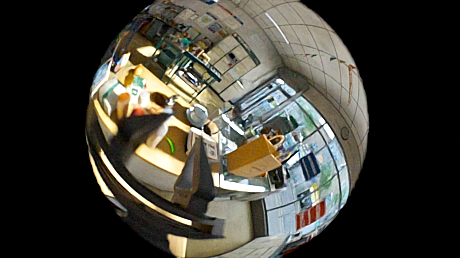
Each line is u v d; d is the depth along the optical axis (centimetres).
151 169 30.8
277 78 369.9
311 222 47.6
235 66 294.6
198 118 47.2
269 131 188.9
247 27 225.7
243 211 148.7
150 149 25.2
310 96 214.3
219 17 191.6
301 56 171.9
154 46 175.3
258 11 126.3
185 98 204.5
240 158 51.0
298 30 91.0
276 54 297.4
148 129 5.8
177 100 48.6
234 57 272.5
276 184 99.7
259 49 289.4
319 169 124.0
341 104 100.7
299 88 246.0
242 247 57.5
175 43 111.7
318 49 83.7
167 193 79.6
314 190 104.6
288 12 53.7
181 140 38.8
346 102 75.7
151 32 133.1
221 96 369.6
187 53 130.1
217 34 244.8
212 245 52.0
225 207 128.4
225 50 254.8
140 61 118.2
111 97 12.2
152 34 142.1
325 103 166.5
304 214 82.4
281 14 78.7
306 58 156.0
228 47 249.7
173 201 6.6
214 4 137.1
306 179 136.3
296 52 180.0
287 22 94.5
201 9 150.6
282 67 322.9
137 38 101.1
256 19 184.1
